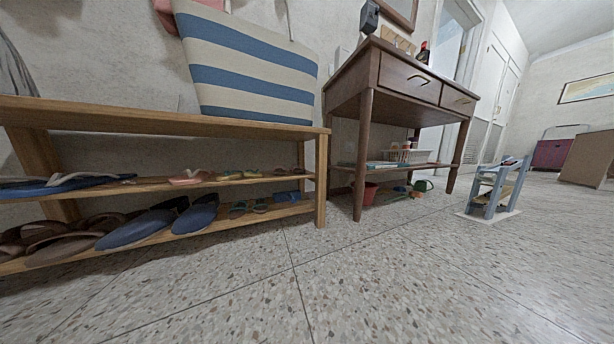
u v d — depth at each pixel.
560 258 0.324
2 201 0.203
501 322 0.200
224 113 0.319
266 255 0.331
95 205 0.402
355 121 0.778
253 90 0.336
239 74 0.314
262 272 0.283
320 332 0.188
